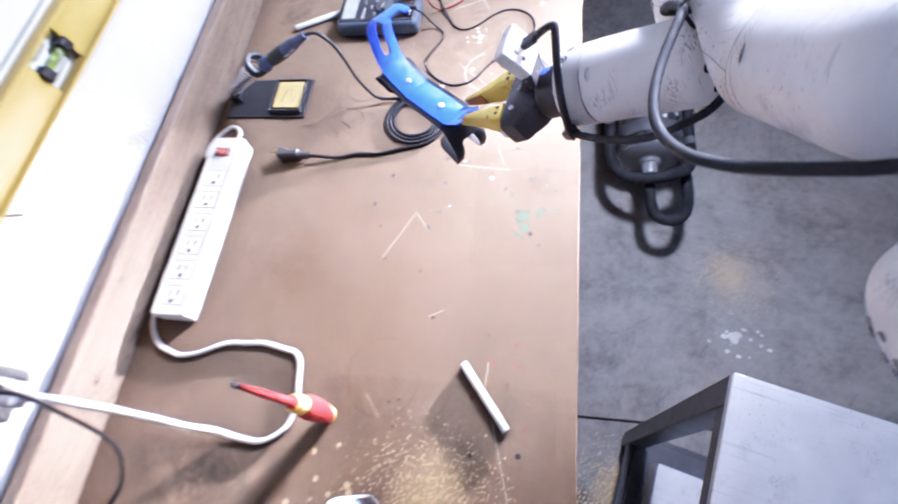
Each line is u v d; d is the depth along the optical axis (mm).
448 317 697
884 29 209
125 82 754
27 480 597
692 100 404
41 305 641
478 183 781
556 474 596
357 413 659
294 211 808
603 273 1626
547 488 591
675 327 1523
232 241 801
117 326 715
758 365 1445
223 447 666
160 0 815
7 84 562
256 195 833
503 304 693
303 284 751
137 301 748
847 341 1438
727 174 1710
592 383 1489
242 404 687
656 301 1564
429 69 895
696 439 1389
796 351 1446
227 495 640
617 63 423
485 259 725
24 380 579
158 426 691
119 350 720
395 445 636
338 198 807
